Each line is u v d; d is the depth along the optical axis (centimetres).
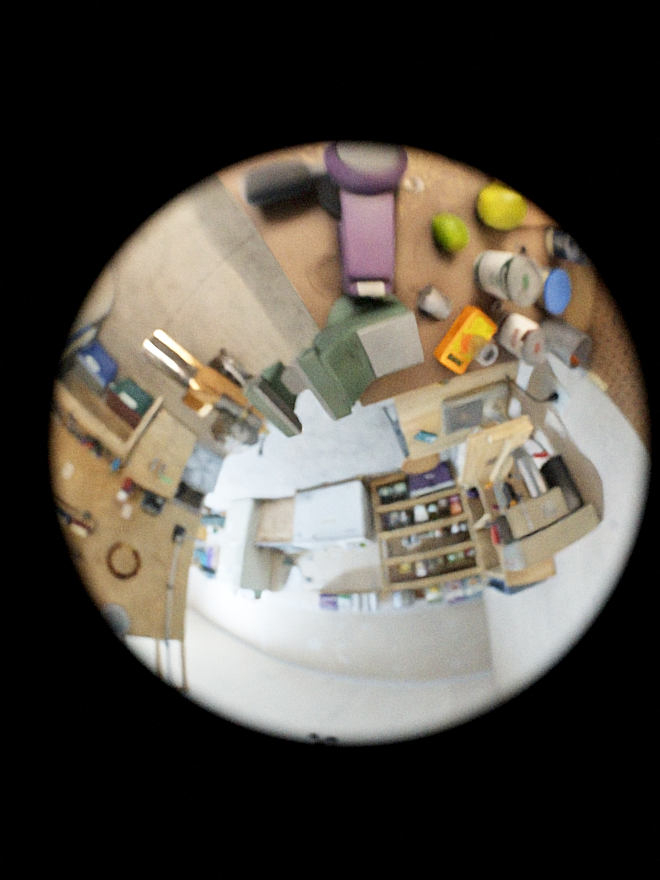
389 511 241.9
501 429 42.5
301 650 183.3
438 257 20.2
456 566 192.9
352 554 264.3
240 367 118.4
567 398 32.7
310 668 158.3
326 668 154.5
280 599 253.9
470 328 27.9
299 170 6.5
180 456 147.8
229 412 114.5
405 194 11.6
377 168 5.1
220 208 34.1
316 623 210.1
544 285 15.8
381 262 15.7
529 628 46.2
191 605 297.0
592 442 25.3
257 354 117.3
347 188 7.9
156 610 76.2
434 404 71.2
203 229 40.9
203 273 63.5
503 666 57.4
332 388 23.9
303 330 107.8
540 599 45.5
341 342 22.0
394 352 24.5
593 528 20.8
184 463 150.6
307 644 188.9
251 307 89.9
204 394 91.6
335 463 235.9
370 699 87.9
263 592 271.9
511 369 55.4
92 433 57.3
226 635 221.1
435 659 123.1
